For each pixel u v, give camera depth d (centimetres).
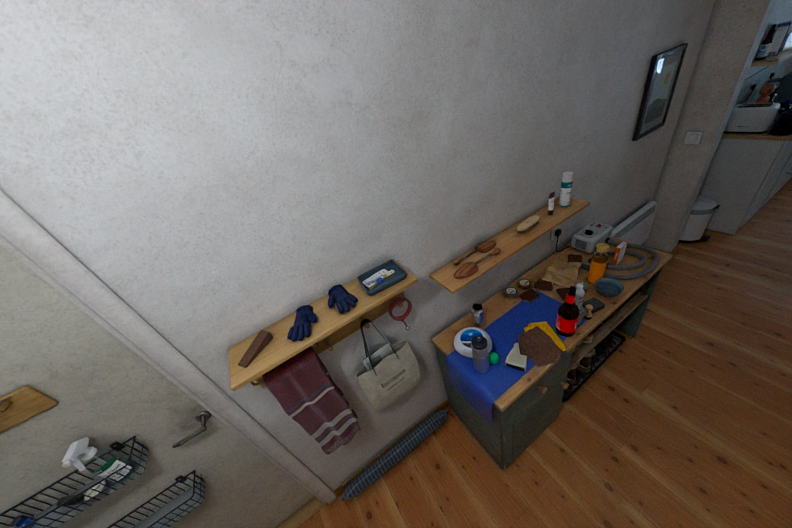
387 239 110.8
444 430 179.8
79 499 87.2
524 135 128.1
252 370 83.3
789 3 229.3
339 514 156.9
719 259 240.5
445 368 156.3
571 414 171.1
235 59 66.6
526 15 103.7
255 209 81.7
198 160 70.4
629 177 201.6
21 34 50.3
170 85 62.7
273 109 74.4
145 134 63.6
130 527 108.7
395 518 150.1
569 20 115.3
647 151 200.3
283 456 126.5
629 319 197.4
